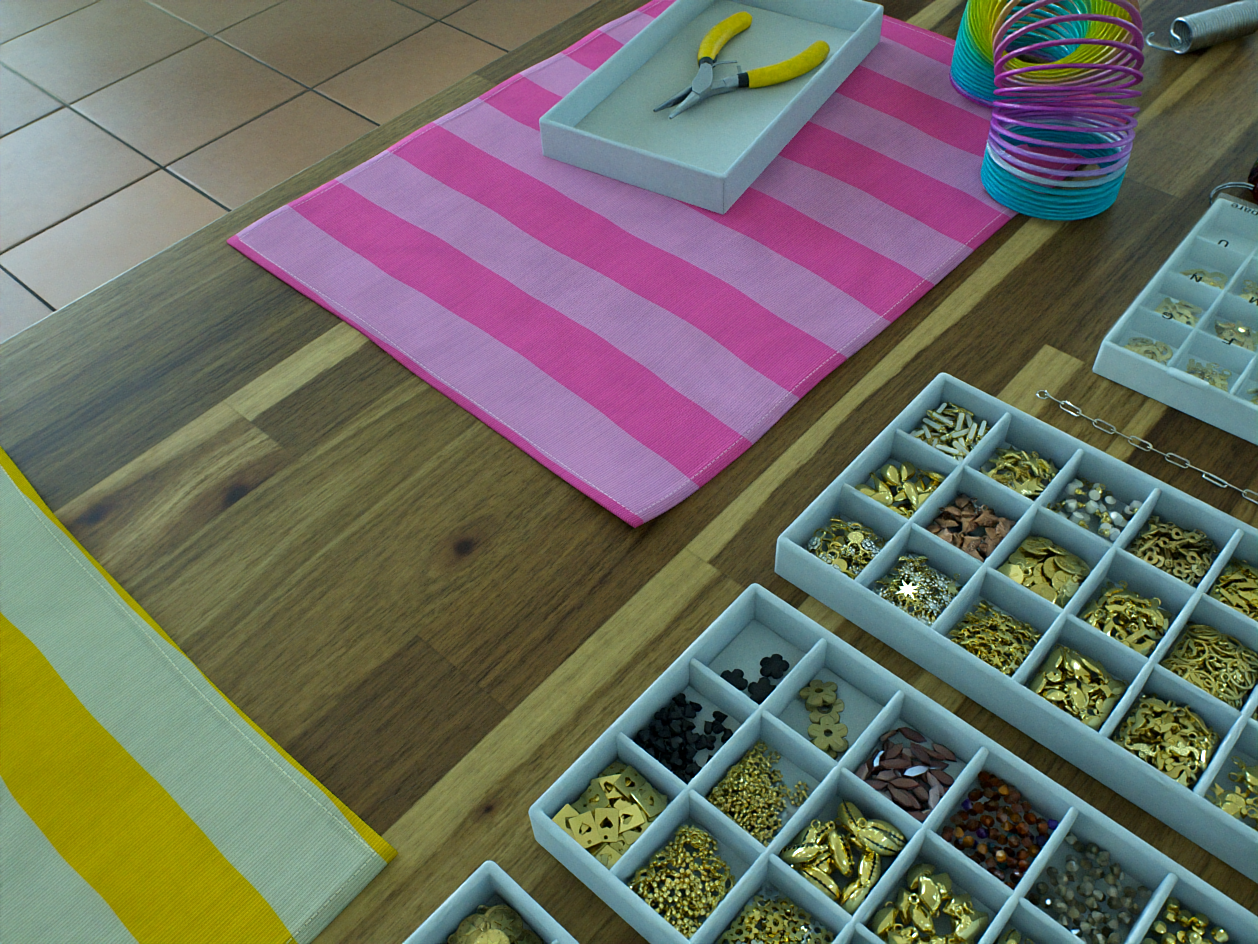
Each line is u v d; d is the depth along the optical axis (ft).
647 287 1.956
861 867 1.242
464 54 7.362
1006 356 1.817
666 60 2.424
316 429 1.777
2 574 1.605
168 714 1.448
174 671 1.487
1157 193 2.077
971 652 1.435
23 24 7.893
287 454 1.745
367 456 1.735
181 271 2.052
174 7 7.960
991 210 2.055
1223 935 1.184
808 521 1.534
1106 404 1.739
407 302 1.959
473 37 7.505
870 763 1.342
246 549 1.627
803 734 1.385
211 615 1.554
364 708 1.450
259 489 1.701
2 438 1.795
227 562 1.613
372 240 2.081
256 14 7.855
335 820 1.343
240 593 1.577
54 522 1.646
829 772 1.310
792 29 2.485
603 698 1.444
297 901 1.283
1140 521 1.516
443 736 1.419
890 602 1.484
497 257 2.033
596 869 1.224
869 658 1.381
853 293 1.923
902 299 1.905
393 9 7.801
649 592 1.548
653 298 1.937
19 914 1.291
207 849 1.328
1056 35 2.333
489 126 2.307
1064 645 1.449
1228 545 1.471
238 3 7.957
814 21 2.503
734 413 1.752
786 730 1.328
